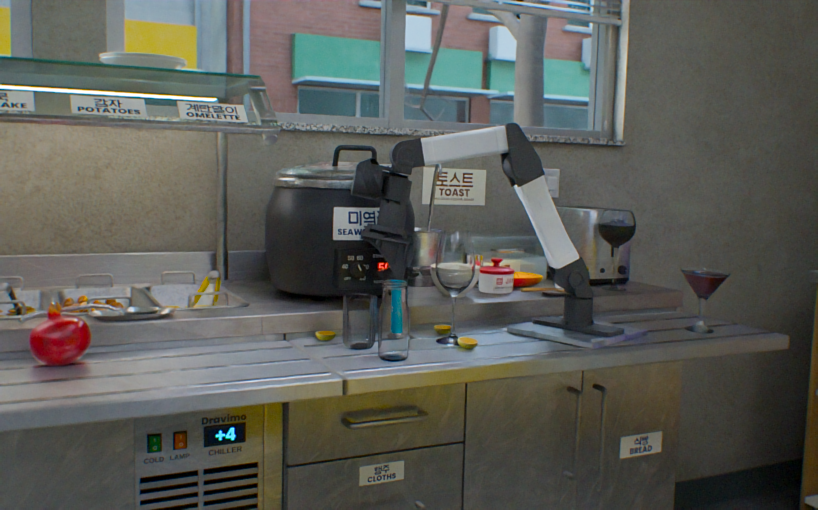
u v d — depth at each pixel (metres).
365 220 1.748
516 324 1.882
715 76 2.813
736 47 2.842
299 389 1.327
